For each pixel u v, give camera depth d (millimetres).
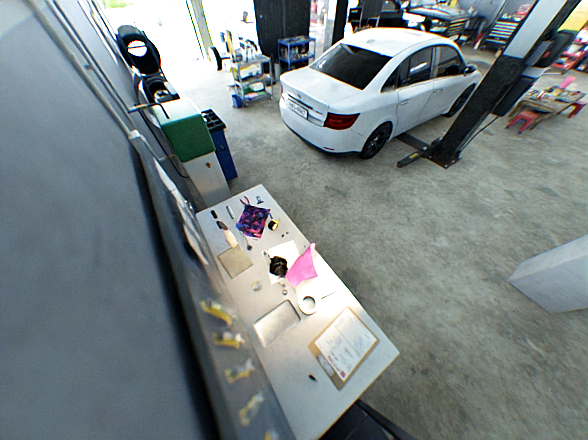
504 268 2099
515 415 1413
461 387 1517
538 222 2457
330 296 1118
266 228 1415
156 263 555
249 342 902
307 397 857
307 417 819
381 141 3188
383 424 862
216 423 421
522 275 1874
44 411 172
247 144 3655
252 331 1018
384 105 2539
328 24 3768
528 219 2489
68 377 204
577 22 5571
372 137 2895
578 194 2737
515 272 2027
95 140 589
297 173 3121
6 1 492
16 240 225
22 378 170
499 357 1627
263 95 4781
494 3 6925
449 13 5484
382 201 2724
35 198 280
